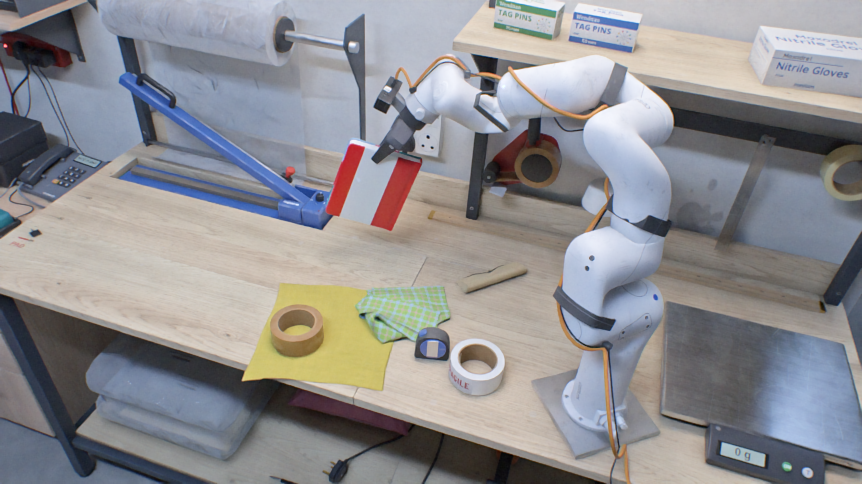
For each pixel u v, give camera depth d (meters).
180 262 1.509
